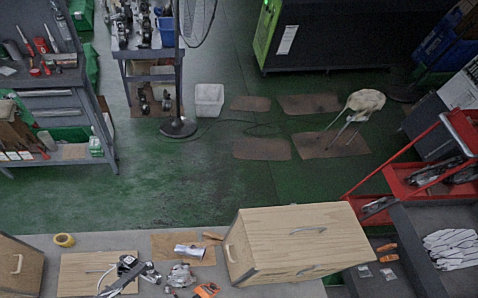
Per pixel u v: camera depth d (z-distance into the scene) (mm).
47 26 1105
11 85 1159
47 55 1172
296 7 1816
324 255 614
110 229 1742
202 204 1817
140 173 1935
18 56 1181
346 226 645
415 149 2004
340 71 2403
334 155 1982
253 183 1887
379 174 1908
